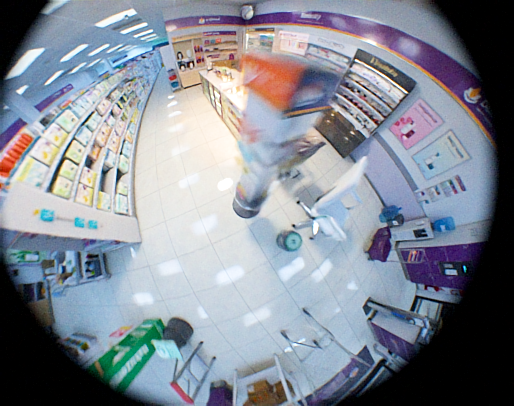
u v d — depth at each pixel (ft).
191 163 6.502
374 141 4.960
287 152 1.310
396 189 3.967
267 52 0.481
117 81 5.121
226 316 2.624
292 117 0.690
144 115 9.532
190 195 5.539
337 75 0.474
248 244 4.502
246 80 0.804
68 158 1.555
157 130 8.073
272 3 4.226
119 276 2.687
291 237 3.824
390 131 3.616
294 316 2.497
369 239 4.062
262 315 2.668
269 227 4.904
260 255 4.249
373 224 4.514
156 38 15.592
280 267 3.932
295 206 5.415
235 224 4.949
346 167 6.801
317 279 3.434
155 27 7.675
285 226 4.917
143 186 5.578
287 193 5.769
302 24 4.324
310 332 1.795
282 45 7.193
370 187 5.955
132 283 2.720
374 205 5.196
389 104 3.014
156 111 9.739
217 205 5.364
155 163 6.425
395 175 3.949
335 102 6.325
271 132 0.920
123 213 3.792
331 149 7.606
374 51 2.125
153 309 2.240
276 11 4.740
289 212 5.263
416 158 2.363
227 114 7.114
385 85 2.581
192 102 10.252
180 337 1.377
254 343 1.748
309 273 3.656
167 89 13.075
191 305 2.775
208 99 9.797
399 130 3.033
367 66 2.958
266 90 0.673
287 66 0.430
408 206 3.057
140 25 4.919
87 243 2.017
